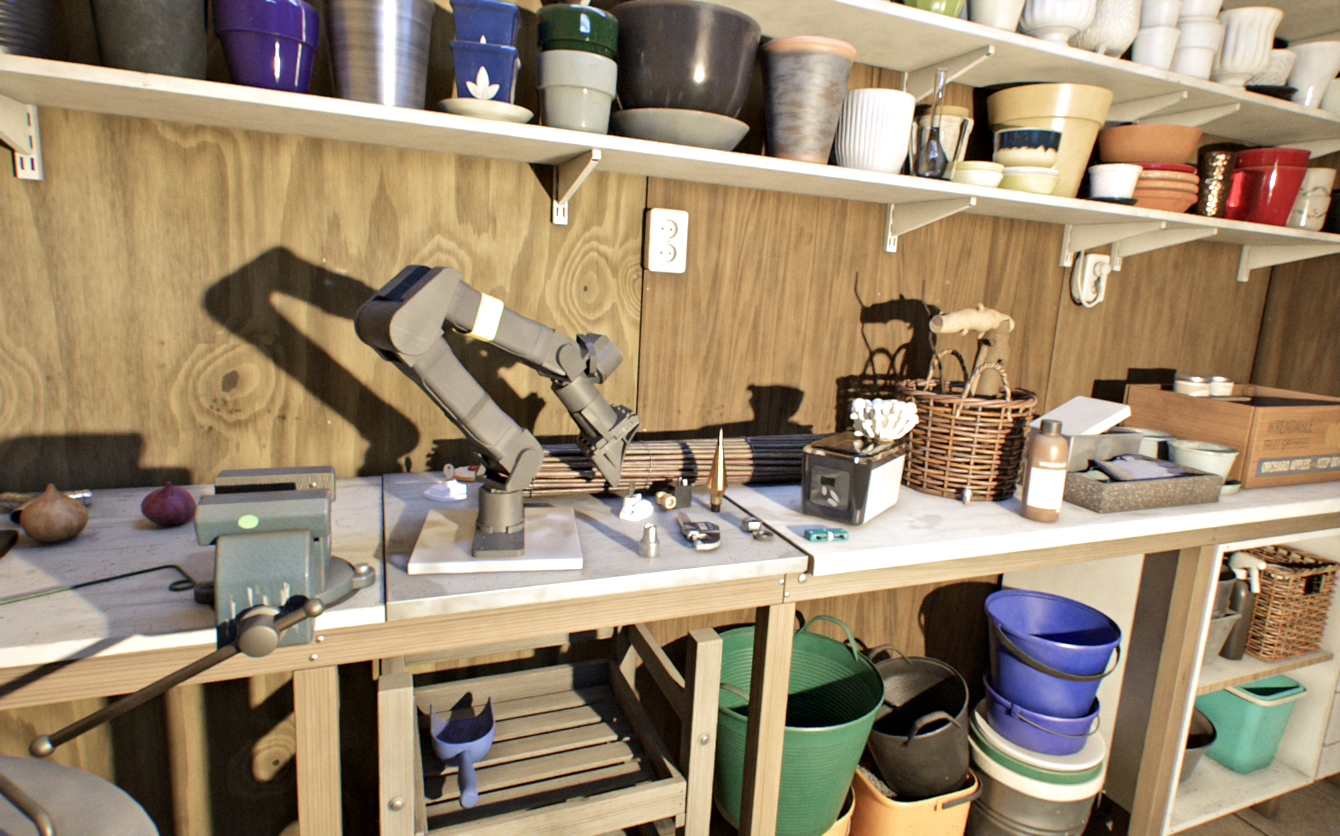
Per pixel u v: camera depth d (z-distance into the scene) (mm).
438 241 1376
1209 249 2219
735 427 1697
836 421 1804
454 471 1293
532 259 1449
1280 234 1872
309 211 1286
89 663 786
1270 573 1825
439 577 969
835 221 1699
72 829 505
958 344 1908
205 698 1366
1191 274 2208
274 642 689
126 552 996
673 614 1057
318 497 747
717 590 1078
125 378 1227
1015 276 1941
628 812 1116
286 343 1310
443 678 1537
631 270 1531
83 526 1025
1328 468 1787
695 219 1565
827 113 1294
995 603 1785
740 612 1798
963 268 1869
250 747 1413
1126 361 2168
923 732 1802
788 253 1667
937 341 1880
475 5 1067
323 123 1107
